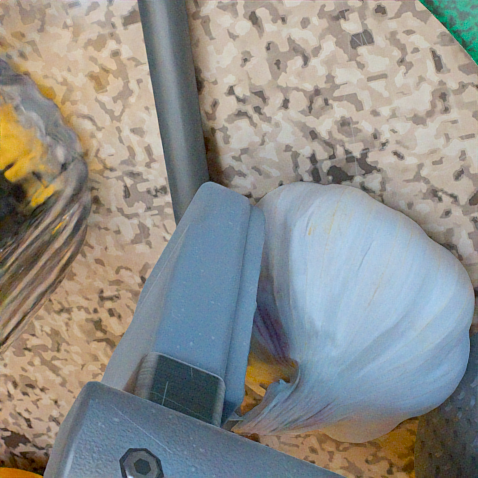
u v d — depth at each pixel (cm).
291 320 14.5
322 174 17.3
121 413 9.0
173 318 11.2
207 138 17.7
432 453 16.5
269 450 9.6
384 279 14.3
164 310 11.3
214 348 11.2
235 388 11.0
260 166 17.6
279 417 14.4
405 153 16.6
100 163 18.7
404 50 15.5
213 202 13.5
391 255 14.4
